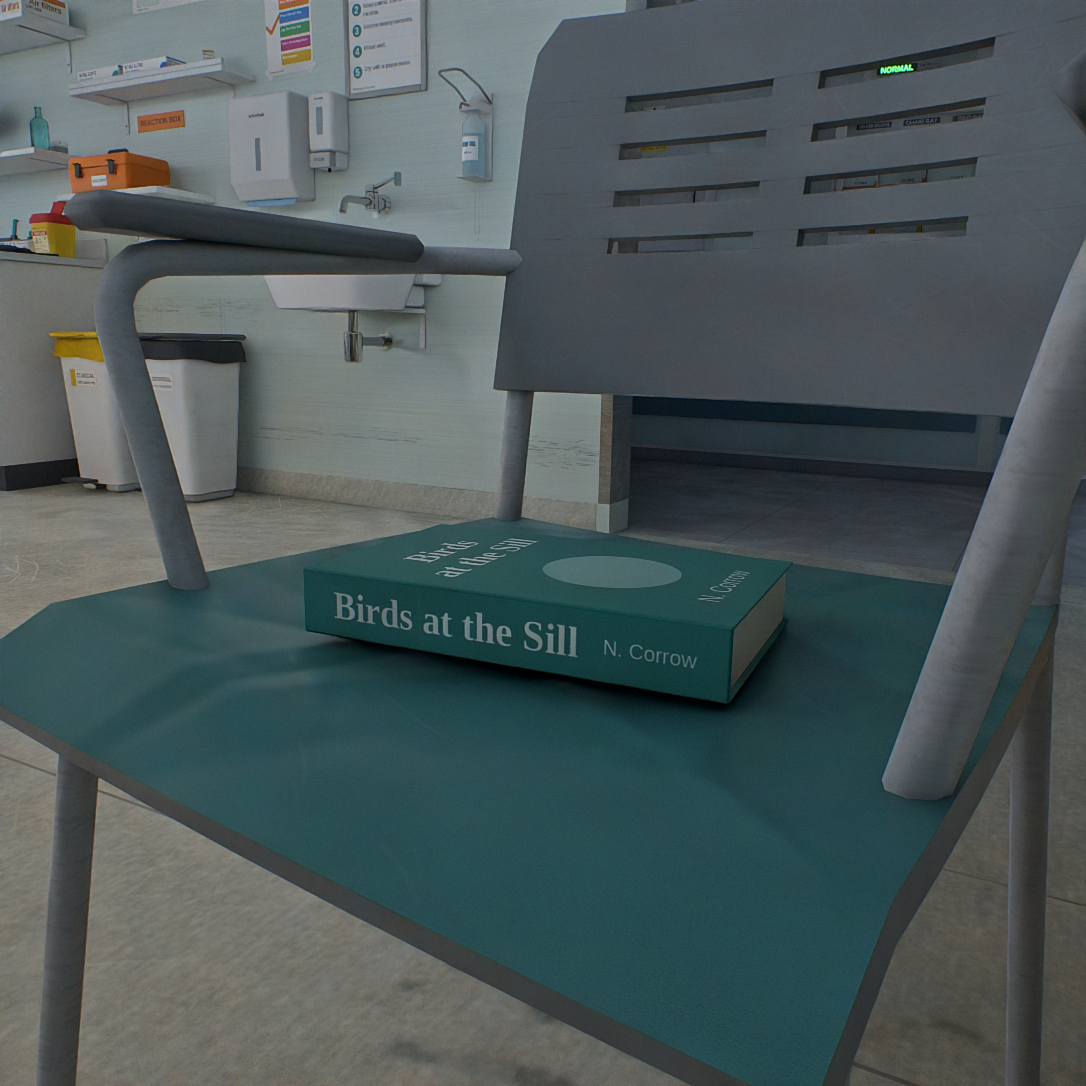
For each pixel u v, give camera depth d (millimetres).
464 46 2951
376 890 299
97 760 393
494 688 434
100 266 3862
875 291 612
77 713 423
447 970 910
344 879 306
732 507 3570
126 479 3656
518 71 2878
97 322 530
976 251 567
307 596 482
